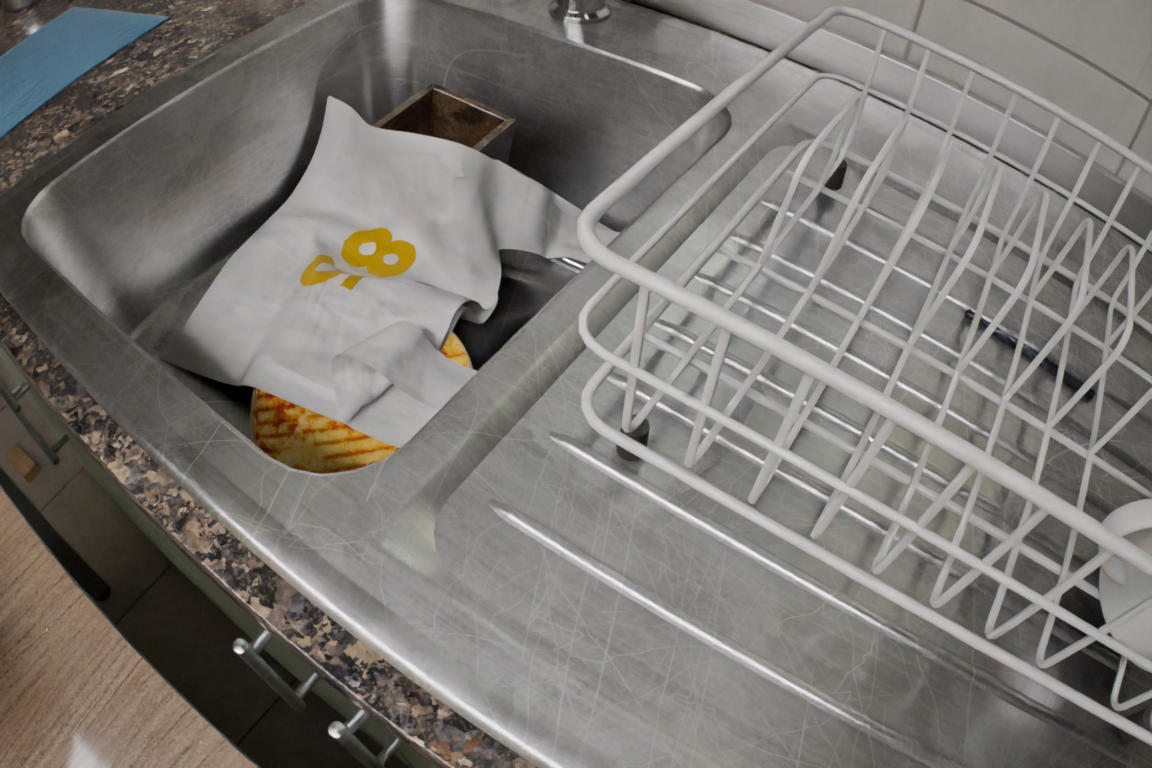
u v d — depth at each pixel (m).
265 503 0.324
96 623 0.392
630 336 0.368
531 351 0.385
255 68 0.581
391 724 0.273
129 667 0.378
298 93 0.638
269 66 0.593
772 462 0.282
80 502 1.275
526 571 0.321
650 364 0.393
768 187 0.450
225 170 0.610
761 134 0.396
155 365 0.366
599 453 0.357
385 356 0.522
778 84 0.569
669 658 0.301
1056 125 0.378
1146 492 0.332
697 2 0.616
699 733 0.281
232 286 0.607
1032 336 0.428
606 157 0.646
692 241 0.452
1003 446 0.373
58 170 0.471
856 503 0.350
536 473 0.351
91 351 0.369
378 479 0.336
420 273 0.624
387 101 0.727
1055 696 0.288
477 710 0.276
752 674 0.298
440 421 0.357
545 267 0.668
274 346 0.544
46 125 0.516
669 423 0.372
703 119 0.312
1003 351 0.417
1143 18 0.395
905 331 0.420
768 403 0.354
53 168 0.473
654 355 0.397
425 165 0.588
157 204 0.563
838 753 0.276
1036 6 0.451
